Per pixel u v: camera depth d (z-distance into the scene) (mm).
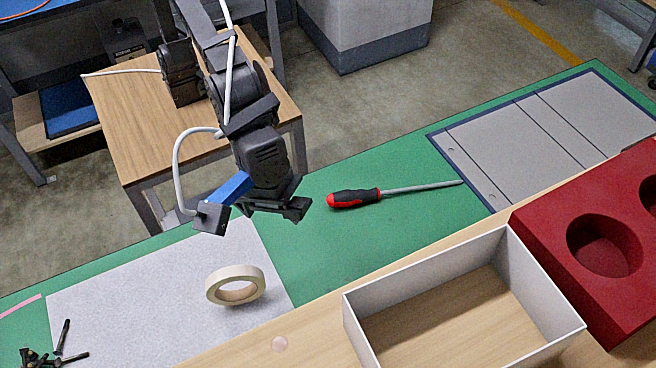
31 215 2163
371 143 2363
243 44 1489
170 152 1230
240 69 673
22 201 2212
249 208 837
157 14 1087
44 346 954
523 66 2677
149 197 1843
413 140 1256
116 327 970
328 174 1197
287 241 1085
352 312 431
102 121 1306
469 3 3056
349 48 2548
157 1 1061
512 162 1200
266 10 2178
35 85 2476
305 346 487
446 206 1130
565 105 1315
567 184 542
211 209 679
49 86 2399
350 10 2380
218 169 2293
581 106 1311
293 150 1406
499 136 1253
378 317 503
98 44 2481
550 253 492
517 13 2978
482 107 1322
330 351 483
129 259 1069
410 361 475
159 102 1344
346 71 2653
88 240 2075
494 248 511
